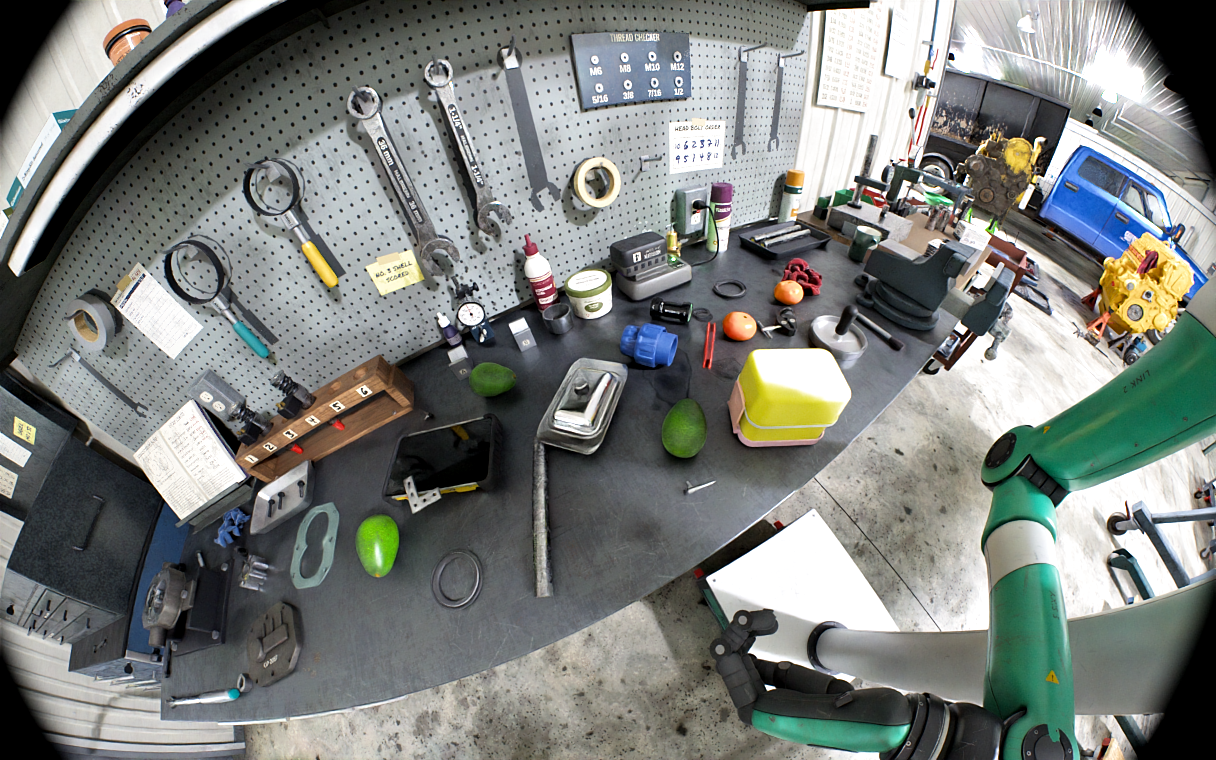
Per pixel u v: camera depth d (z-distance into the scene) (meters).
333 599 0.337
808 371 0.339
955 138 2.556
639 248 0.613
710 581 0.765
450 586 0.346
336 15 0.198
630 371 0.555
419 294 0.608
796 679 0.178
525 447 0.481
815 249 0.772
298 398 0.453
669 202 0.731
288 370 0.540
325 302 0.505
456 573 0.358
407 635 0.303
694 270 0.765
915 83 0.682
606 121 0.524
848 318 0.462
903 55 0.573
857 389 0.439
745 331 0.528
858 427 0.395
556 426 0.468
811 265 0.713
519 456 0.471
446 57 0.329
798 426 0.353
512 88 0.413
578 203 0.635
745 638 0.213
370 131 0.336
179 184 0.206
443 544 0.388
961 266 0.352
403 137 0.392
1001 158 1.401
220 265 0.316
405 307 0.611
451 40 0.312
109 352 0.221
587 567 0.346
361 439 0.557
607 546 0.359
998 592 0.121
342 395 0.489
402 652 0.288
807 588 0.687
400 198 0.432
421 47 0.300
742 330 0.528
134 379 0.288
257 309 0.426
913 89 0.710
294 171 0.328
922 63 0.628
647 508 0.384
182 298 0.286
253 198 0.310
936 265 0.413
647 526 0.368
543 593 0.311
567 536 0.376
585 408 0.450
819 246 0.776
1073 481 0.107
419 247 0.542
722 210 0.717
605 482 0.419
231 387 0.469
